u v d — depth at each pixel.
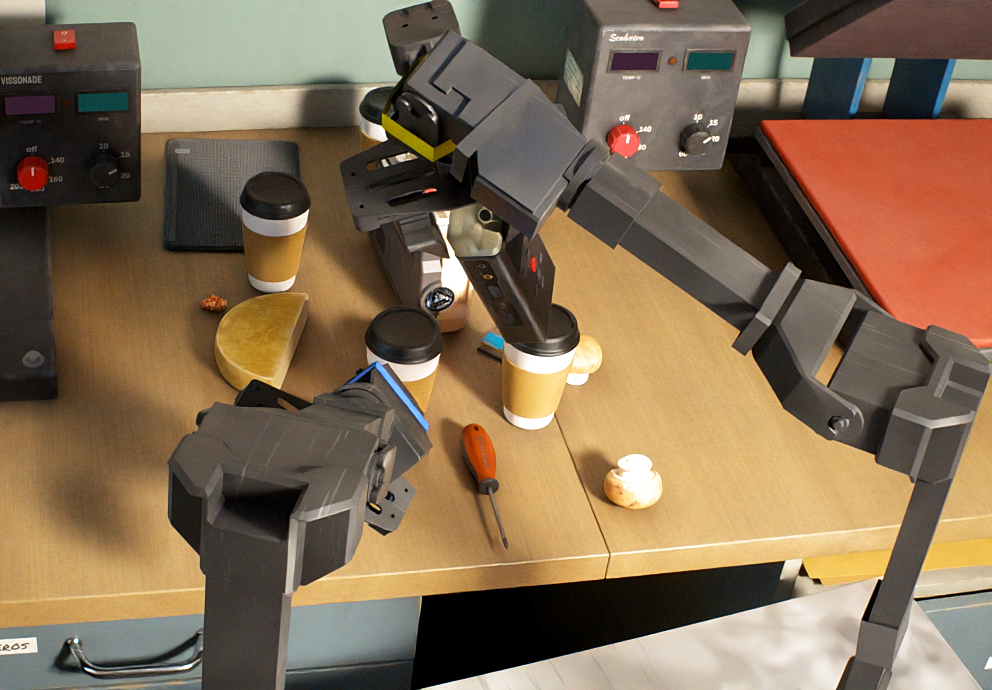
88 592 1.305
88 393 1.491
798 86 2.000
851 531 1.461
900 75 1.910
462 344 1.607
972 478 1.533
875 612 1.046
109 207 1.723
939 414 0.928
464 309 1.596
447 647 1.991
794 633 1.407
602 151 0.981
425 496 1.437
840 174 1.659
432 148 1.023
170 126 1.843
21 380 1.457
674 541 1.426
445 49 0.990
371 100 1.740
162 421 1.474
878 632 1.052
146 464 1.428
